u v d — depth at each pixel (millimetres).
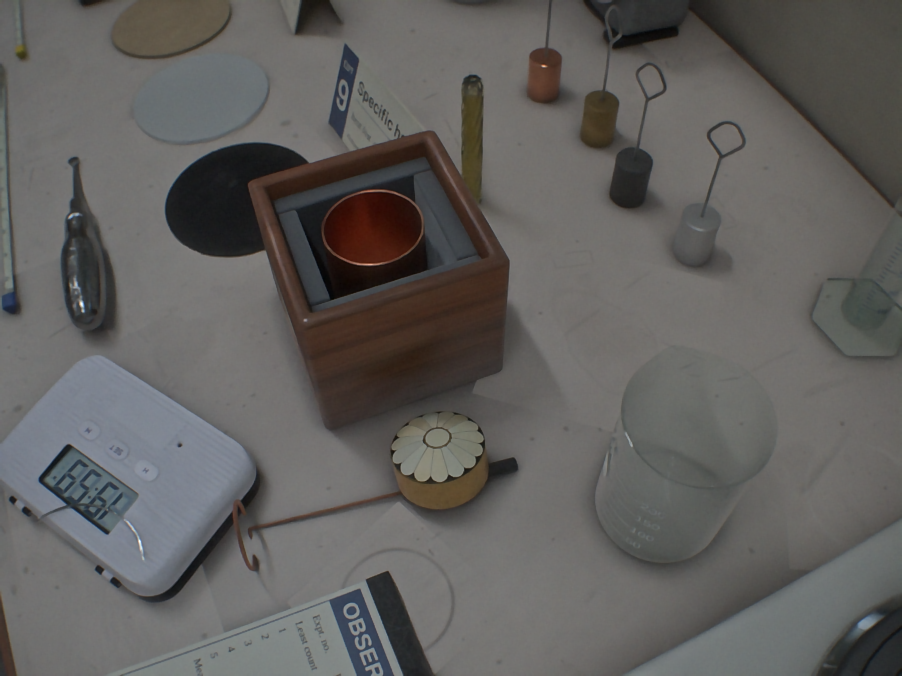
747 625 340
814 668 329
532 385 492
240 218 563
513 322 517
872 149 583
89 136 619
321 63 663
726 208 572
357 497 453
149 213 571
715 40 684
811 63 608
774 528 440
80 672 396
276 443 471
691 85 648
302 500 451
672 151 604
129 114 633
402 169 467
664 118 624
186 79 649
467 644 408
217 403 485
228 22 700
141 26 697
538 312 521
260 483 457
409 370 456
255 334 513
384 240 484
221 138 613
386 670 392
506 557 433
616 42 667
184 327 516
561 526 443
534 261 544
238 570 429
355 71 568
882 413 480
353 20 697
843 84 585
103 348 507
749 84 651
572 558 433
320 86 646
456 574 428
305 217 460
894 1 508
